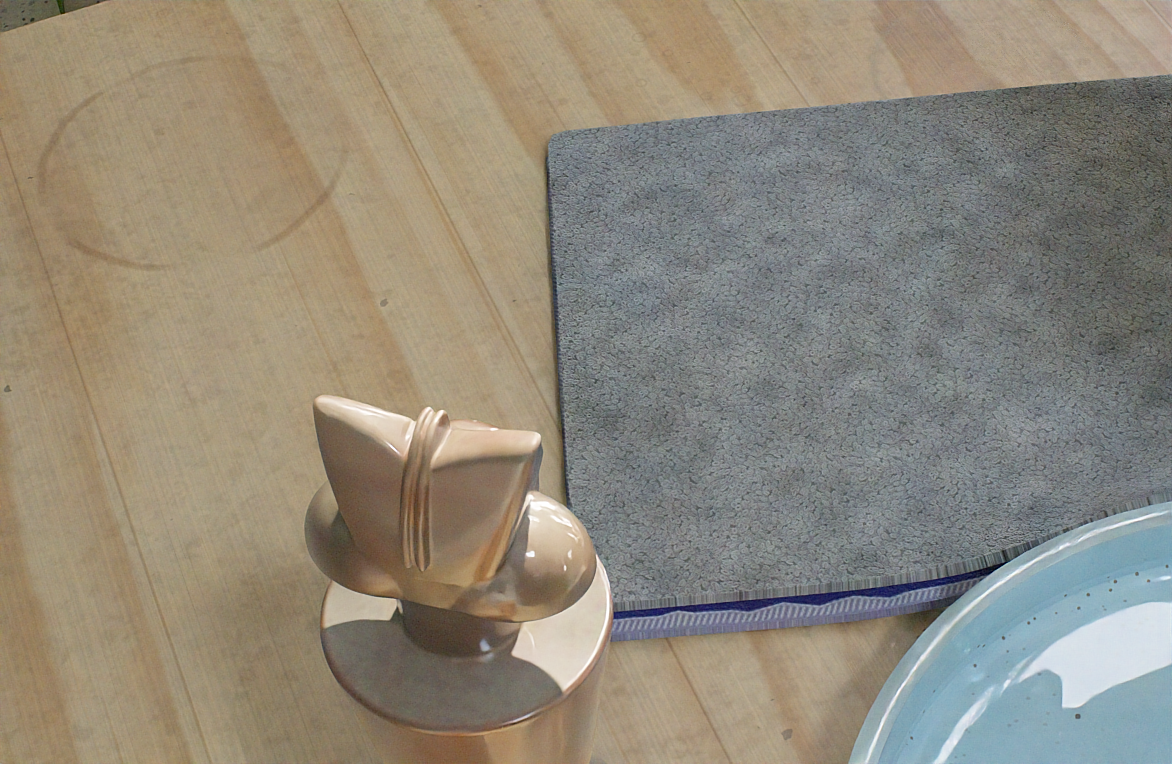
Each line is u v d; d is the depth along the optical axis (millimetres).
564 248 663
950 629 544
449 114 715
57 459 633
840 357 627
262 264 677
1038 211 659
